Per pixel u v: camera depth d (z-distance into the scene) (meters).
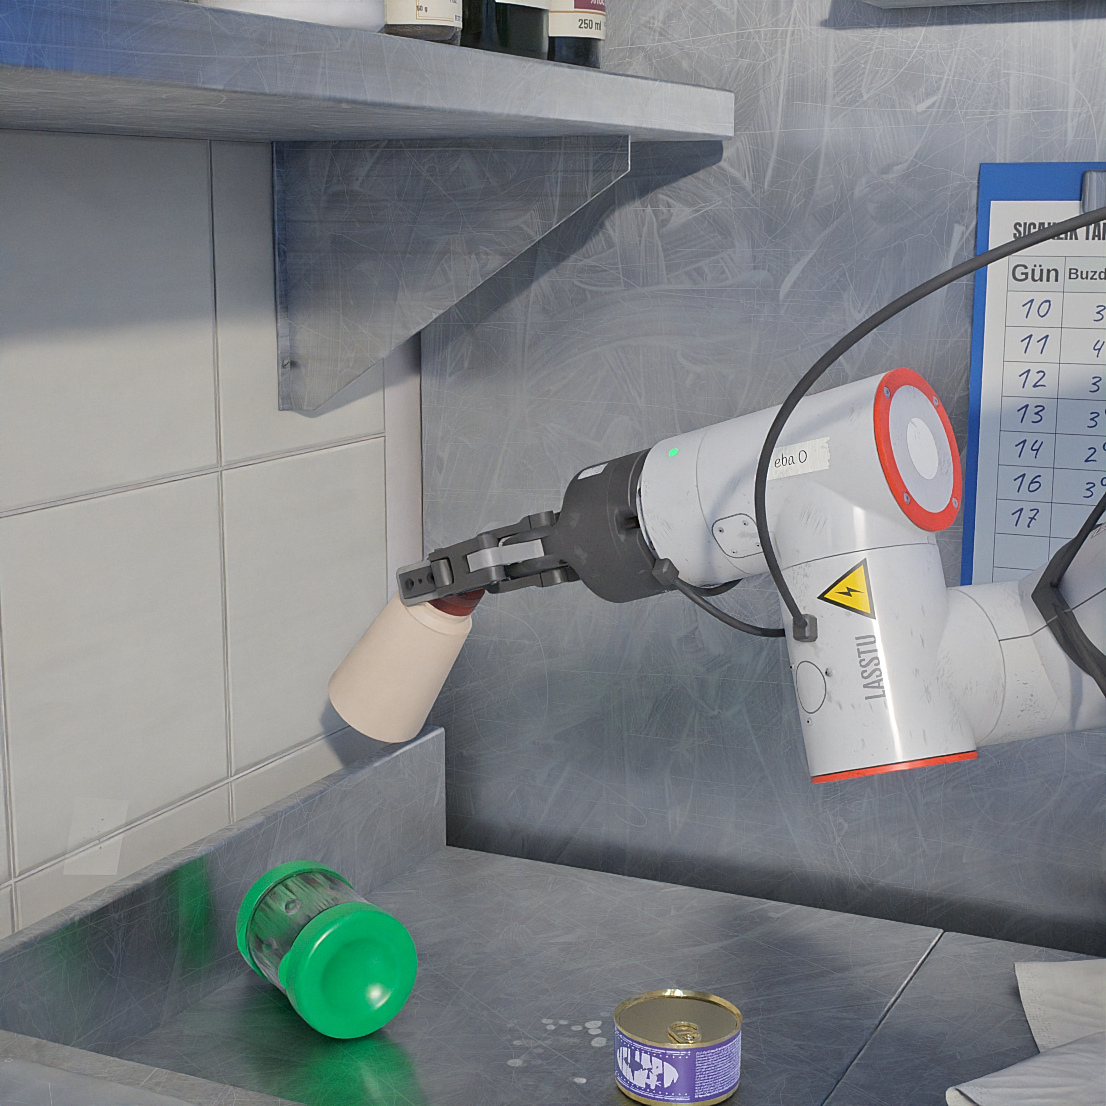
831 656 0.856
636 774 1.311
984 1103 0.943
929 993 1.098
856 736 0.847
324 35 0.726
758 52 1.186
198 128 0.981
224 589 1.157
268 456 1.187
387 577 1.336
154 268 1.068
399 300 1.151
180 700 1.123
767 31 1.181
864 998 1.091
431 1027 1.052
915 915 1.237
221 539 1.151
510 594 1.331
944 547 1.187
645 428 1.263
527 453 1.306
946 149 1.144
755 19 1.183
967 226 1.147
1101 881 1.178
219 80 0.667
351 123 0.921
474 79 0.838
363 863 1.245
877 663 0.846
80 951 0.984
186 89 0.656
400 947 1.038
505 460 1.315
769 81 1.186
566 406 1.287
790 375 1.212
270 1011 1.073
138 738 1.089
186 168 1.087
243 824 1.124
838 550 0.857
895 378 0.866
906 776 1.223
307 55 0.716
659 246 1.237
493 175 1.109
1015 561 1.152
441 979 1.118
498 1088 0.979
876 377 0.869
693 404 1.245
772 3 1.177
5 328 0.961
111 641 1.059
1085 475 1.126
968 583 1.168
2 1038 0.875
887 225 1.168
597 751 1.321
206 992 1.092
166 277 1.078
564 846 1.346
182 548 1.113
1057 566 0.859
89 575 1.037
